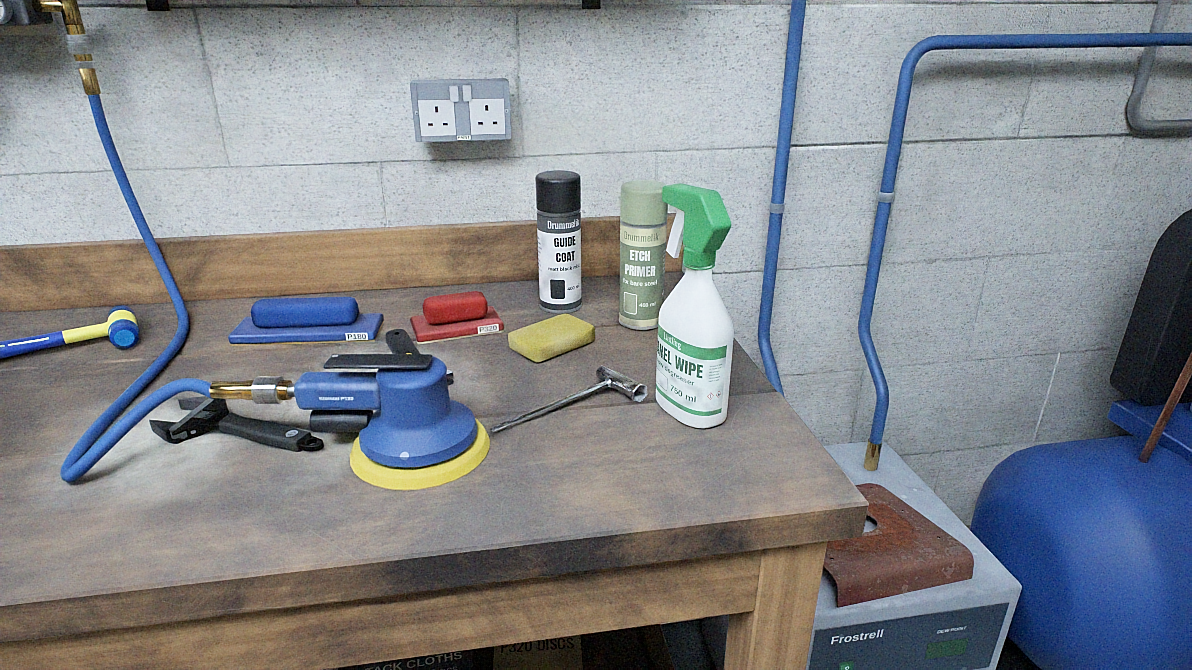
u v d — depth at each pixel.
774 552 0.746
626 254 1.041
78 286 1.139
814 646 1.115
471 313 1.060
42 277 1.124
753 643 0.799
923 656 1.169
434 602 0.699
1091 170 1.403
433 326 1.054
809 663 1.132
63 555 0.652
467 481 0.750
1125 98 1.351
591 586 0.724
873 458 1.400
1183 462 1.268
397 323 1.103
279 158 1.147
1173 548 1.155
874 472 1.408
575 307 1.140
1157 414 1.369
